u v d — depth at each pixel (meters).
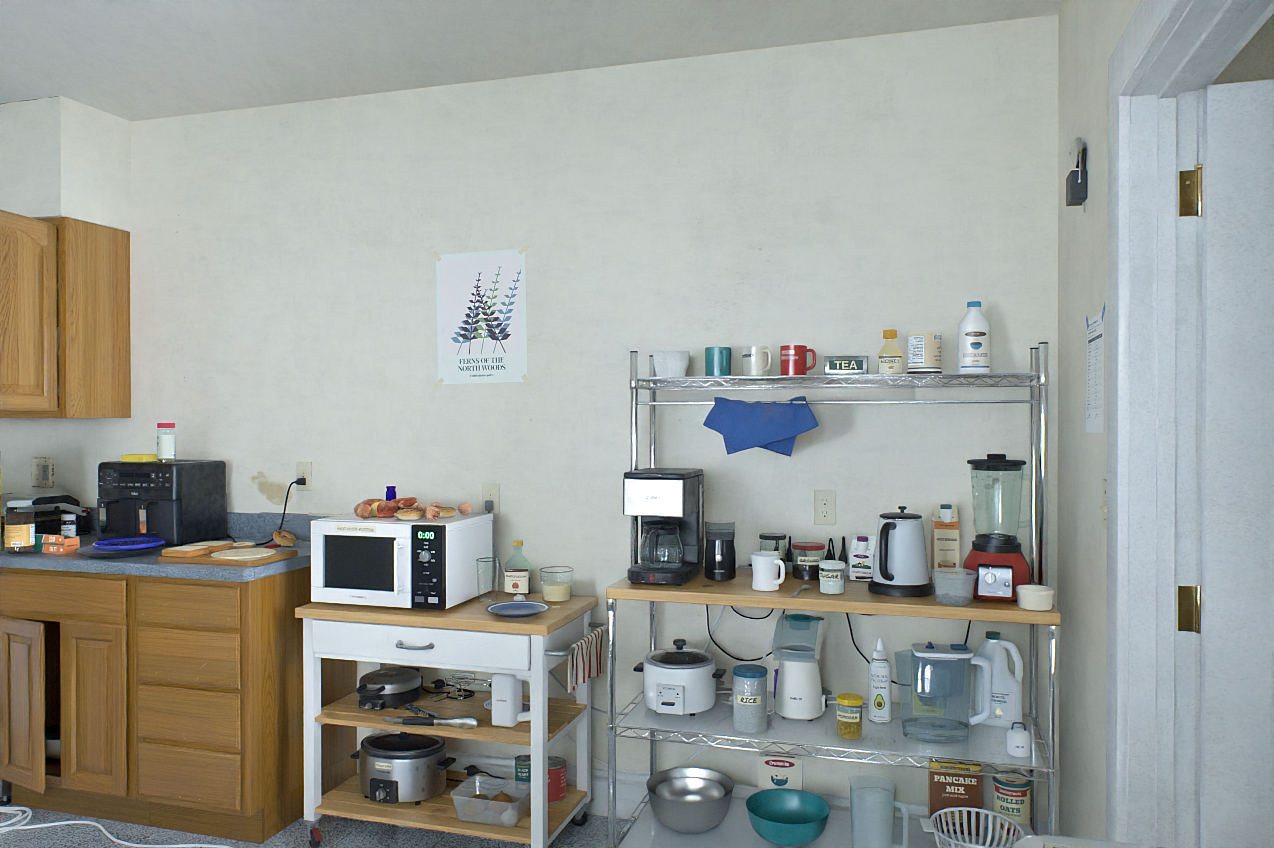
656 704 2.697
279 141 3.571
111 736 3.069
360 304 3.472
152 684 3.031
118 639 3.044
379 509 3.037
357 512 3.039
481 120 3.322
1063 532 2.663
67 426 3.885
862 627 2.949
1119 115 1.837
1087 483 2.284
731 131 3.059
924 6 2.715
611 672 2.655
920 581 2.526
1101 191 2.113
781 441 2.771
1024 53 2.798
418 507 3.089
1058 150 2.769
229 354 3.645
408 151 3.409
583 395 3.217
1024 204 2.801
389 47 3.016
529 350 3.274
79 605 3.091
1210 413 1.751
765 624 3.038
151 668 3.006
